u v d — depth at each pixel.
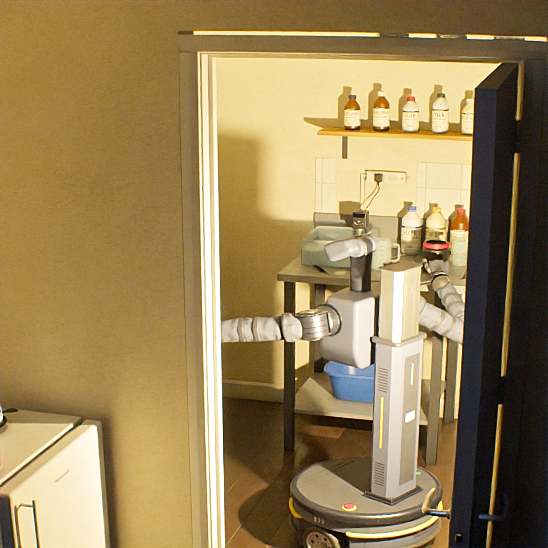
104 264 3.178
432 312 4.109
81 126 3.068
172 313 3.167
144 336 3.213
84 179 3.114
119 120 3.033
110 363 3.271
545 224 2.812
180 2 2.888
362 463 4.301
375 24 2.773
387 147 5.092
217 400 3.280
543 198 2.794
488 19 2.696
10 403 3.410
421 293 5.260
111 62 2.988
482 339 2.144
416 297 3.809
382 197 5.170
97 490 3.298
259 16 2.844
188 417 3.257
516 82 2.651
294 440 5.041
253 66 5.142
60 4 2.976
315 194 5.246
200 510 3.344
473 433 2.207
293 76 5.107
